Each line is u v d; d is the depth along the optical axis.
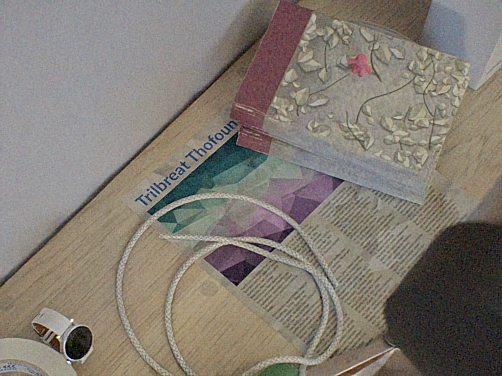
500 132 0.772
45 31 0.553
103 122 0.686
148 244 0.713
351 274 0.699
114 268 0.702
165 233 0.713
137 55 0.667
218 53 0.786
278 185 0.743
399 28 0.835
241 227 0.721
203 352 0.665
